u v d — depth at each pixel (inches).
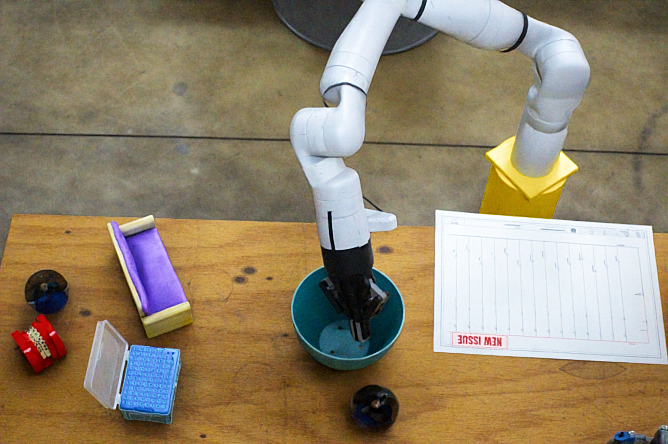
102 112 118.15
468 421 63.10
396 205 111.71
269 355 65.37
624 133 119.41
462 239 71.27
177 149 115.21
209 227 71.11
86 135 116.19
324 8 119.99
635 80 124.80
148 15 128.18
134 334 65.83
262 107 119.42
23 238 69.91
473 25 63.14
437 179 114.07
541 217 80.37
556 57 67.69
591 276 69.81
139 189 111.66
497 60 125.63
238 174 113.41
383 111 119.77
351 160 115.20
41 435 61.21
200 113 118.54
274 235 70.93
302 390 63.98
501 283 69.22
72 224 70.79
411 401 63.80
